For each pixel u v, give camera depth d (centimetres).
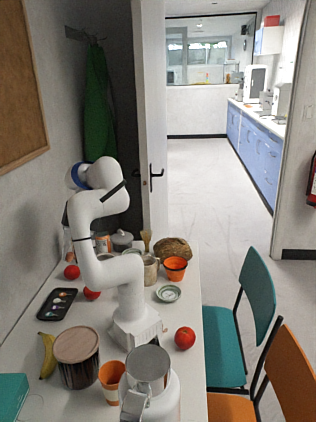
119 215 269.9
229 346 132.6
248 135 479.1
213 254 281.9
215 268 261.7
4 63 99.4
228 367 123.1
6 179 103.2
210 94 740.8
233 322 144.2
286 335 92.6
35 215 122.6
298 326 200.7
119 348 95.1
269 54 553.1
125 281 87.3
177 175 506.5
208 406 109.0
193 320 104.8
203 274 254.4
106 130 165.8
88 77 159.1
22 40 110.0
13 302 108.1
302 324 202.2
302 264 263.8
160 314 107.8
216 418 105.5
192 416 75.8
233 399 110.7
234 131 625.8
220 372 121.1
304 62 209.7
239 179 476.0
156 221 190.2
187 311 108.7
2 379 80.0
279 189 251.7
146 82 143.8
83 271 83.3
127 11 208.8
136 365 54.5
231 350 130.6
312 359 177.9
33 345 97.4
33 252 121.4
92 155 169.7
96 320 106.2
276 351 96.7
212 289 236.7
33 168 120.8
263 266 123.0
